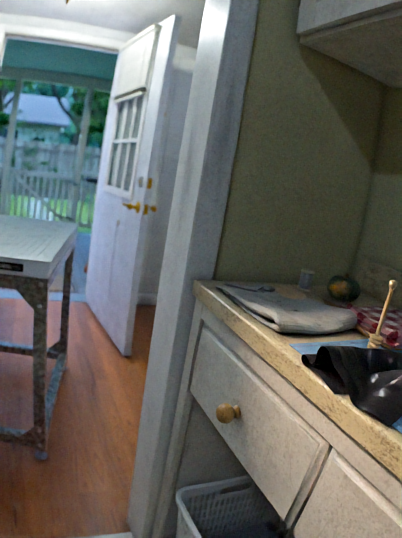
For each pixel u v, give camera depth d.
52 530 0.992
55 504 1.104
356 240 0.934
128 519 1.088
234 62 0.682
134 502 1.028
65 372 1.963
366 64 0.722
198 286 0.746
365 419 0.349
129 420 1.669
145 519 0.939
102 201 2.692
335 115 0.813
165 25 1.899
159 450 0.878
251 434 0.556
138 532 0.984
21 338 2.225
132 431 1.594
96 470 1.315
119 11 2.103
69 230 1.632
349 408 0.371
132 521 1.045
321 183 0.847
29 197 5.238
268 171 0.789
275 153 0.784
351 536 0.341
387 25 0.511
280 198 0.817
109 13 2.147
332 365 0.438
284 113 0.766
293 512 0.448
